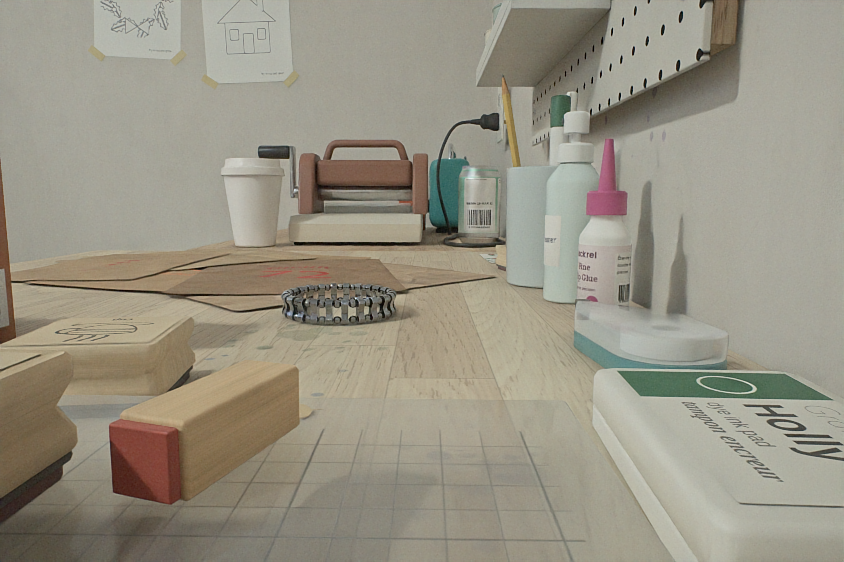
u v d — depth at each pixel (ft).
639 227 1.512
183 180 5.129
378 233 3.011
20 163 5.121
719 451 0.413
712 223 1.127
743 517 0.330
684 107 1.251
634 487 0.473
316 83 5.015
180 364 0.725
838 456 0.405
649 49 1.233
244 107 5.046
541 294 1.489
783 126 0.903
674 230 1.299
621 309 0.953
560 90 2.053
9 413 0.321
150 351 0.631
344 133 5.067
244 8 4.939
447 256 2.474
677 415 0.482
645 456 0.447
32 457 0.338
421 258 2.388
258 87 5.023
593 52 1.648
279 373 0.436
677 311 1.282
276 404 0.429
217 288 1.474
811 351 0.836
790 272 0.885
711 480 0.373
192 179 5.127
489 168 3.048
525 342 0.989
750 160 0.995
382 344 0.973
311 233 3.014
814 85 0.831
